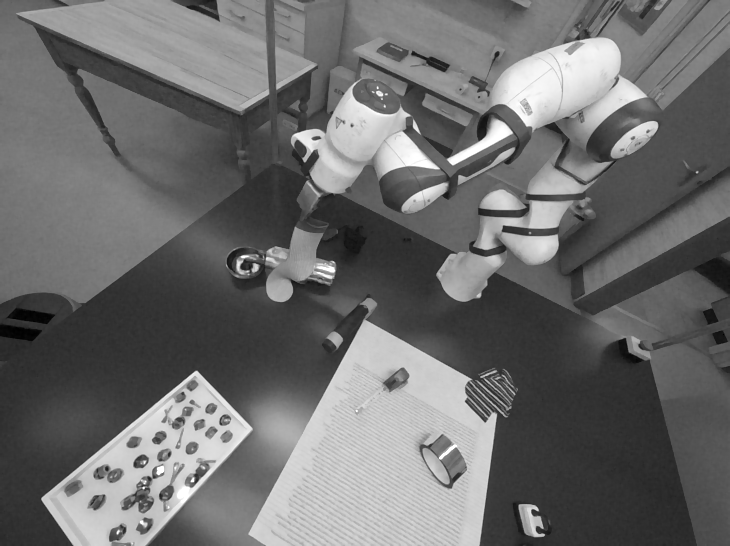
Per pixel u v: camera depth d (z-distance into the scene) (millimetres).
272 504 579
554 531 672
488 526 647
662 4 3344
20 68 2239
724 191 1534
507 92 423
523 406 838
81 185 1750
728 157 1479
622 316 2266
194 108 1407
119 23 1497
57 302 989
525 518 644
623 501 750
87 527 496
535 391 876
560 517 692
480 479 698
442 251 1141
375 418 721
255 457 617
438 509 642
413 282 1011
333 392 732
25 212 1562
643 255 1829
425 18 2340
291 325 809
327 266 841
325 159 448
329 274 842
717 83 1767
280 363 742
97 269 1478
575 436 823
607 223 2127
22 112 1978
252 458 615
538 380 902
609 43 406
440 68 2384
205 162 2130
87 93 1629
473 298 1034
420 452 701
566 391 903
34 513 497
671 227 1736
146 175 1920
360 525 593
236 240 931
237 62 1563
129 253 1571
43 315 1098
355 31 2614
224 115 1378
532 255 722
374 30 2547
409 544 595
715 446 1021
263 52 1718
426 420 748
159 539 515
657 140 2035
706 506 969
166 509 526
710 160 1569
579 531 685
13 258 1409
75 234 1559
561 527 681
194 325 745
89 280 1436
